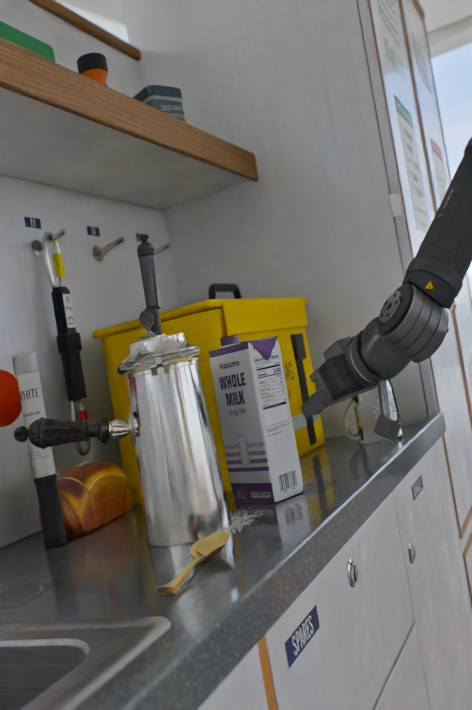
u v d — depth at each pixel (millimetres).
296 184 1474
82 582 732
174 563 728
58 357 1203
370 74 1397
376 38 1402
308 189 1464
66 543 954
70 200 1301
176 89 1314
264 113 1494
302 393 1326
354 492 804
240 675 524
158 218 1582
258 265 1523
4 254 1124
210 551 710
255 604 536
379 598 861
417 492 1126
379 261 1412
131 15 1615
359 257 1428
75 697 441
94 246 1346
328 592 711
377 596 855
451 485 1393
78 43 1404
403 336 875
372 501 854
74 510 973
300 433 1294
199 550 715
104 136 1072
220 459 1078
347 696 714
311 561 650
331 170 1441
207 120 1551
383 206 1401
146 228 1529
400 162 1446
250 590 536
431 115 1997
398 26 1703
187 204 1587
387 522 945
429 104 1995
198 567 693
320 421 1392
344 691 708
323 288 1465
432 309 877
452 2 2624
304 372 1351
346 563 773
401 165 1450
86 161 1167
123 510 1079
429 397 1390
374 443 1258
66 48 1365
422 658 998
